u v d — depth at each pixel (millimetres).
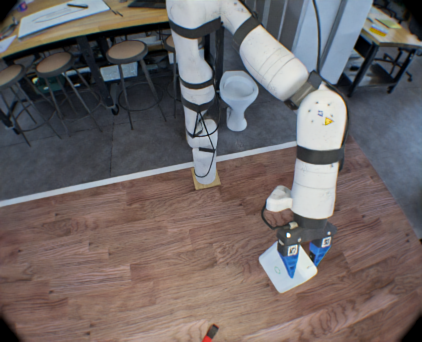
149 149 2128
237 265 813
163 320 714
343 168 1042
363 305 718
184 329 699
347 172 1029
